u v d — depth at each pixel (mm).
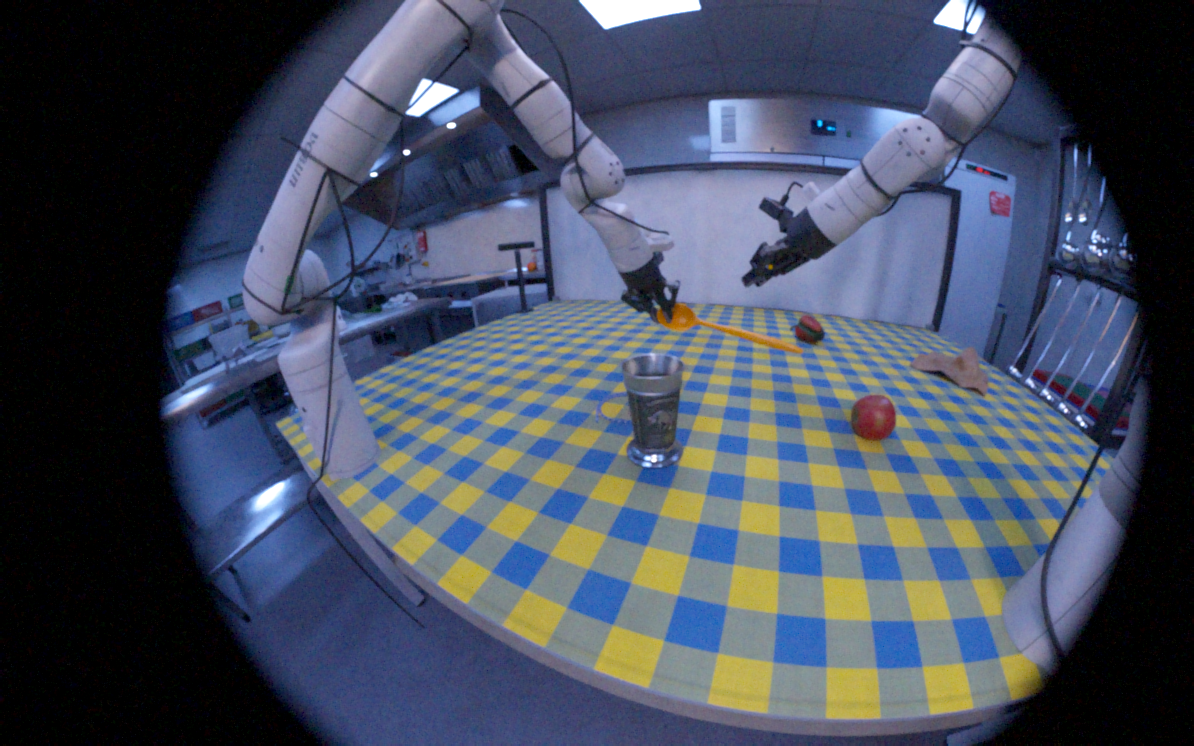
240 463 1199
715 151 1517
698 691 149
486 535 271
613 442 425
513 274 2622
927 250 922
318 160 163
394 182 2718
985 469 301
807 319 803
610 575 240
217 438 1395
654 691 154
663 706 458
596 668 165
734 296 1283
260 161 1033
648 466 372
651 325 997
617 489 341
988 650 114
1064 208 999
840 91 1574
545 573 238
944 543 221
